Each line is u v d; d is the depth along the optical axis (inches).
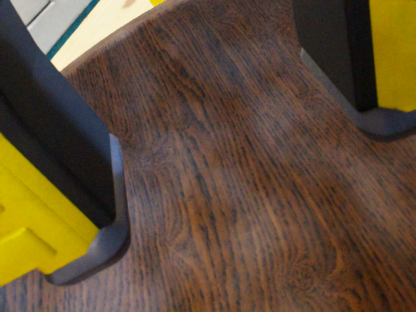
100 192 2.38
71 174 2.21
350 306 4.95
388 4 2.00
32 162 2.12
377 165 5.89
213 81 7.35
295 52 7.00
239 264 5.87
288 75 6.97
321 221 5.82
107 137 2.91
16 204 2.14
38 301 5.77
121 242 2.40
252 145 6.82
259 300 5.44
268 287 5.51
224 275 5.83
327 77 2.69
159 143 7.13
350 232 5.56
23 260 2.28
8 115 1.99
